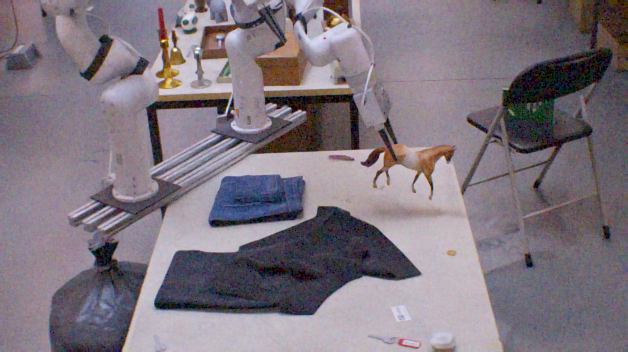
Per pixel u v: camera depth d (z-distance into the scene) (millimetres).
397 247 2262
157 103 3279
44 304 3420
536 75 3244
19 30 6505
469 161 4311
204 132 4748
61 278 3576
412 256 2228
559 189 4026
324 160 2715
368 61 2252
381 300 2071
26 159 4565
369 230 2325
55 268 3643
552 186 4054
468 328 1962
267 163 2715
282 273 2150
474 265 2178
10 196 4216
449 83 5185
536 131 3531
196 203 2517
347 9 3580
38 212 4066
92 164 4477
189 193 2571
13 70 5754
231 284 2120
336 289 2114
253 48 2717
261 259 2214
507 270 3482
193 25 3820
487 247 3635
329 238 2294
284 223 2399
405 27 6100
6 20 6751
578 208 3870
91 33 2367
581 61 3271
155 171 2635
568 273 3441
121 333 2610
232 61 2737
